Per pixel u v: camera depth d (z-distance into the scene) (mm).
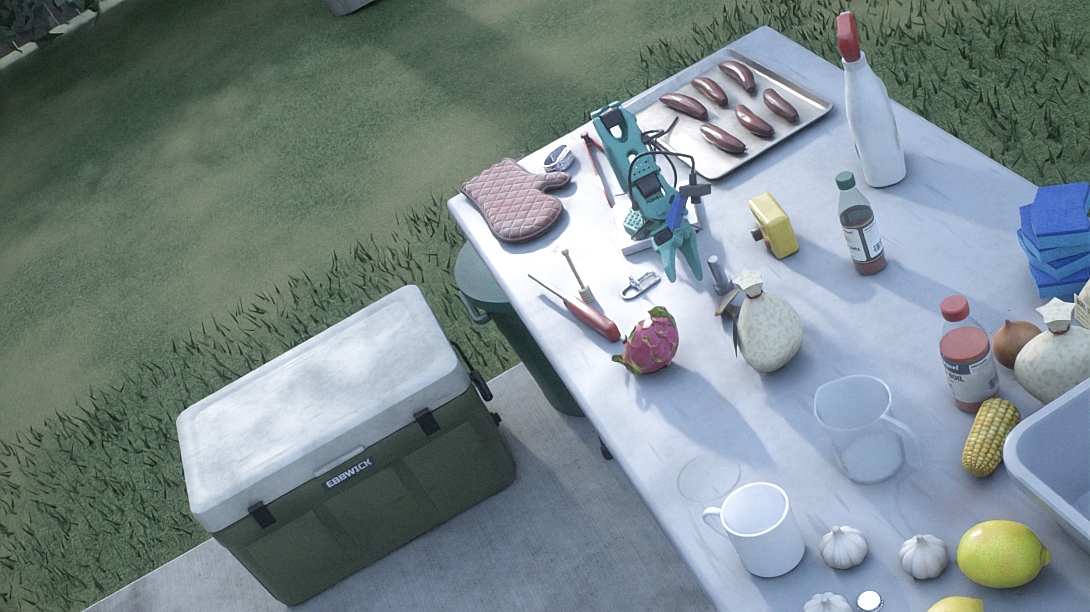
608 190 2296
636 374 1875
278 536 2727
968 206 1866
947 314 1479
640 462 1731
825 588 1453
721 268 1912
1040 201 1609
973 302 1710
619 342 1949
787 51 2424
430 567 2806
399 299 2948
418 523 2848
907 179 1974
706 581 1532
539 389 3133
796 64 2374
